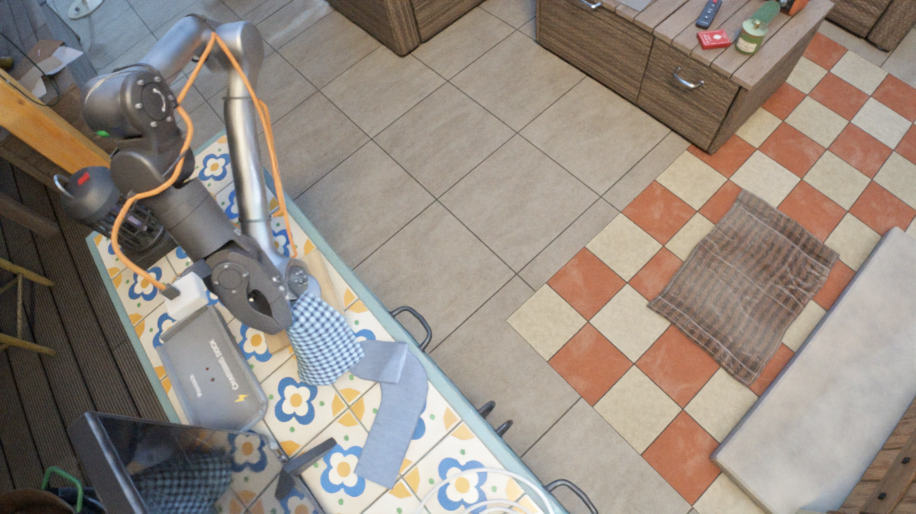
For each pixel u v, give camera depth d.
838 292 1.472
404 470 0.689
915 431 1.097
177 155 0.492
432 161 1.926
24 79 1.890
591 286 1.609
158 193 0.475
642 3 1.570
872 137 1.690
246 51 0.610
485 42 2.176
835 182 1.636
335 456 0.710
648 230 1.665
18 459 1.631
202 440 0.525
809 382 1.313
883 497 1.011
